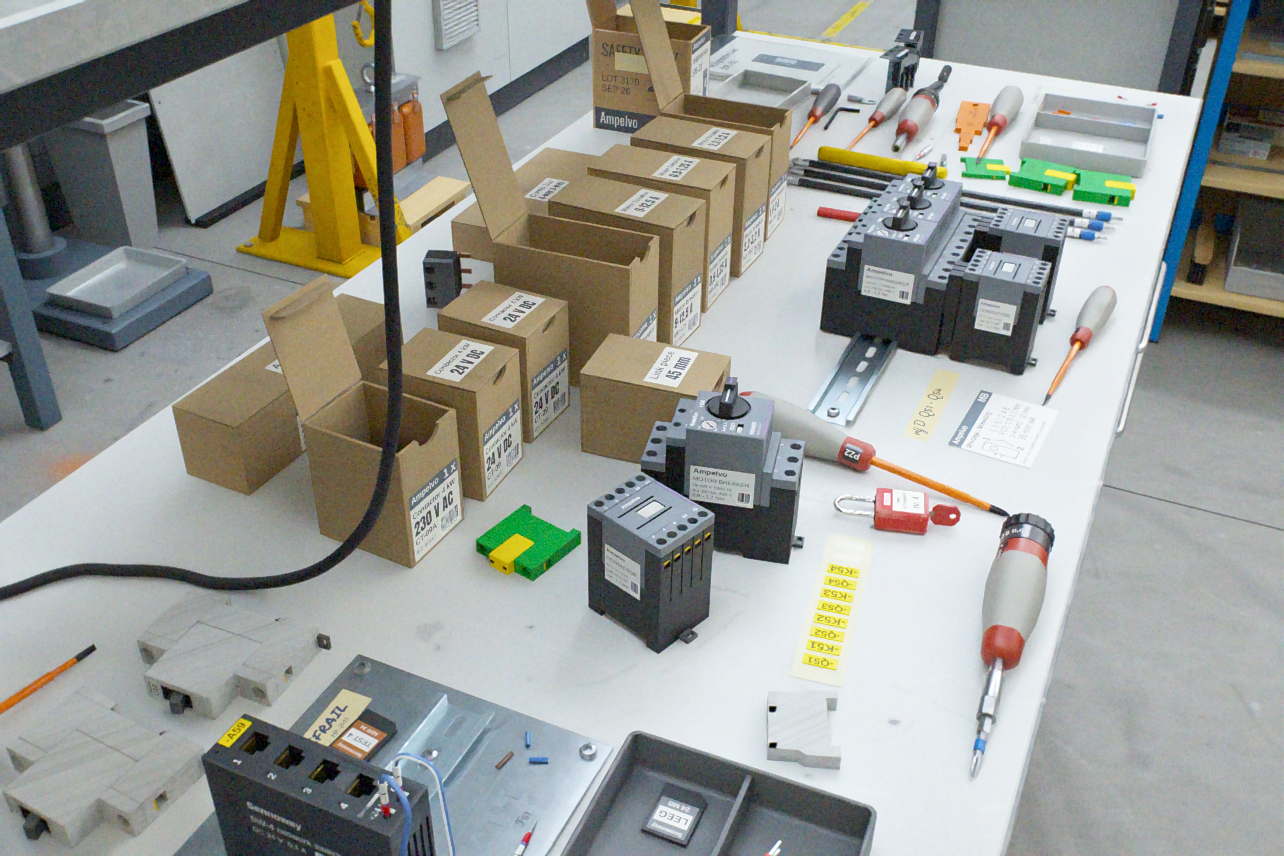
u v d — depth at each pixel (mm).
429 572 790
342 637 740
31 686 695
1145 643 2040
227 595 769
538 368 887
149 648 711
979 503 849
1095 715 1909
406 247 1170
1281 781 1808
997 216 1055
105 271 2938
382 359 952
